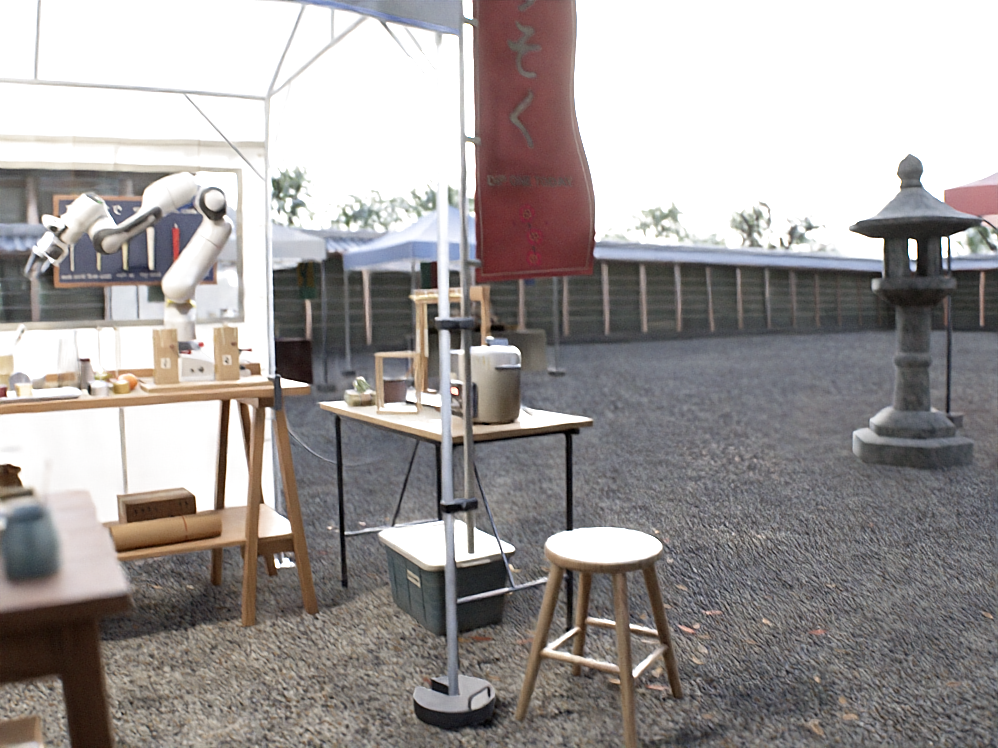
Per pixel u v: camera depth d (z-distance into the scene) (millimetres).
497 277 1991
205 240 2701
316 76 2707
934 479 4391
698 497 4242
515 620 2587
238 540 2521
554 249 2043
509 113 2012
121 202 2818
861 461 5005
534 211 2046
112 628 2485
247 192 3100
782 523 3630
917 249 5092
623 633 1789
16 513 733
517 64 2017
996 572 2758
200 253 2697
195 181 2660
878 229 4835
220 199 2644
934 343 19994
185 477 3032
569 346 21969
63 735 1774
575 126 2109
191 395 2378
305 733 1877
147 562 3201
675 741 1801
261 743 1794
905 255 4841
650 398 8973
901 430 4869
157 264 2903
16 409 2103
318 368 14719
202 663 2235
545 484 4673
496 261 1983
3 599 647
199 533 2502
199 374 2728
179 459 3025
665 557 3222
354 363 16042
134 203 2844
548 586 1912
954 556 2981
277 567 3152
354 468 5268
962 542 3163
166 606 2697
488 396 2284
